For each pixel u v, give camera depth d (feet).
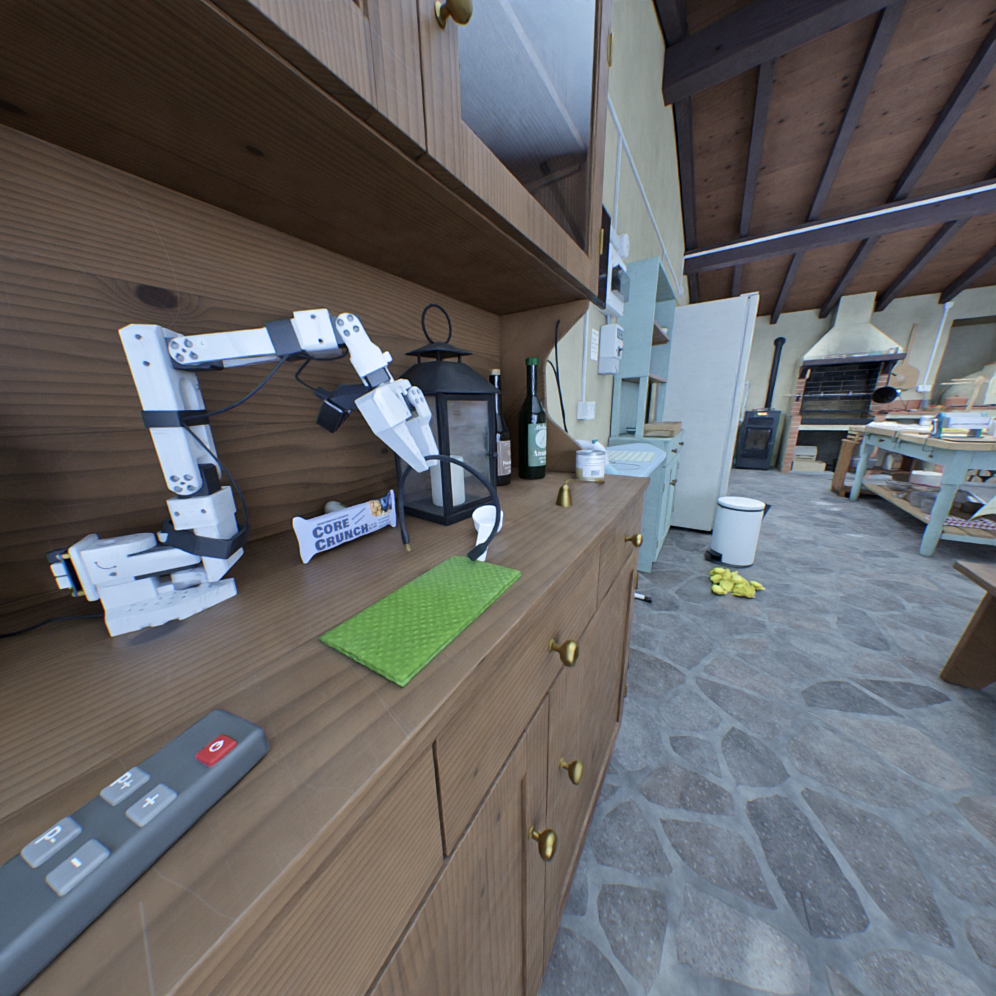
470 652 0.860
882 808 2.983
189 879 0.453
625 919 2.373
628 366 6.506
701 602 6.103
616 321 6.450
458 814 0.892
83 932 0.408
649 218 7.593
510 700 1.080
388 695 0.737
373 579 1.242
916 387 15.140
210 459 1.117
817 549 8.156
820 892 2.481
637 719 3.874
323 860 0.509
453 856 0.901
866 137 8.620
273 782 0.569
